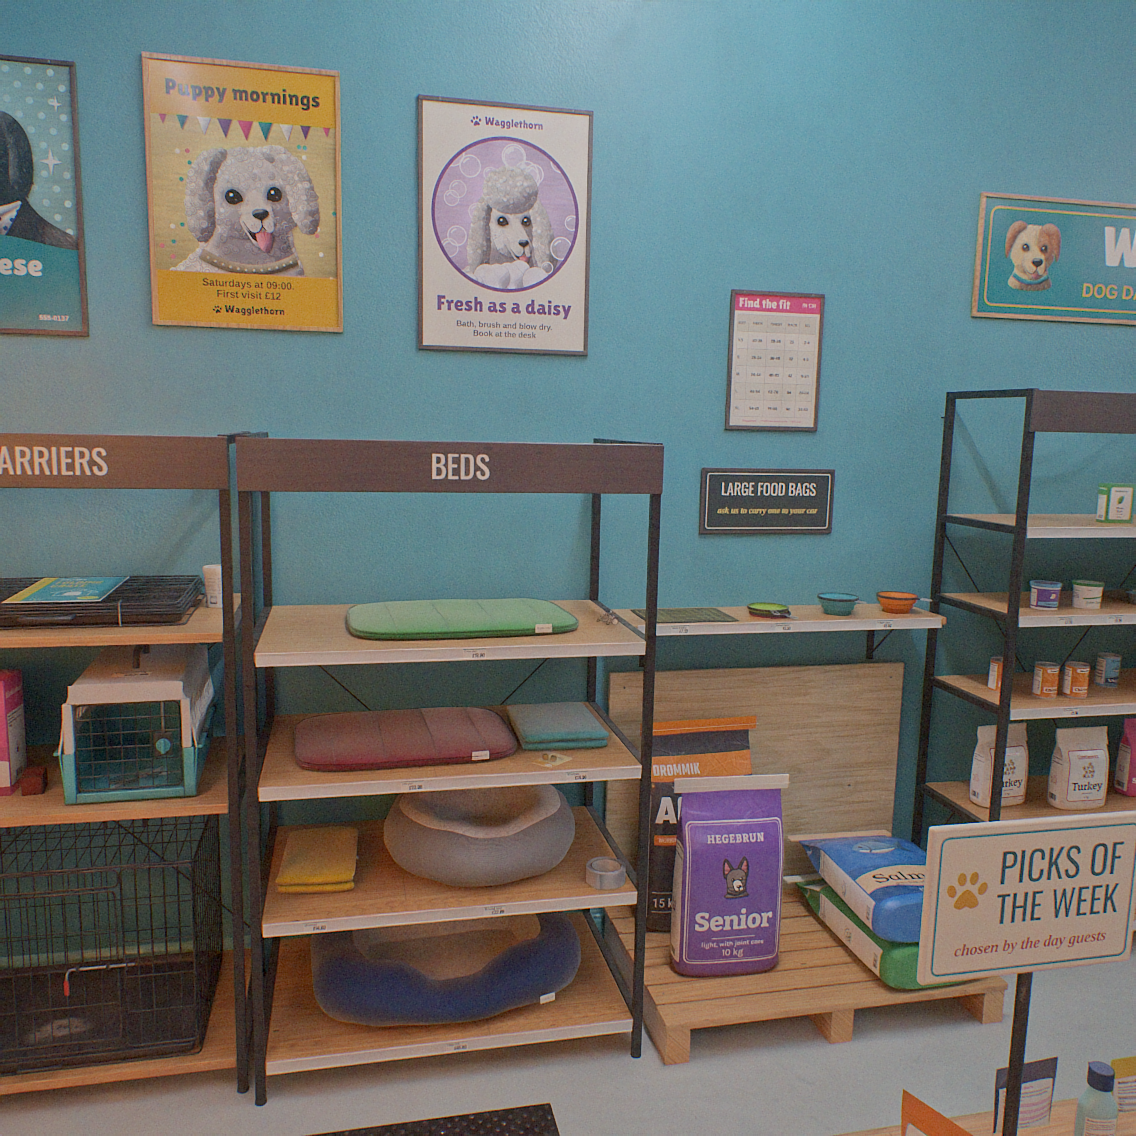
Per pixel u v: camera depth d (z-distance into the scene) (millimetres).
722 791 2927
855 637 3465
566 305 3055
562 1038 2701
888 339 3320
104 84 2693
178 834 3046
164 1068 2532
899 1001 2868
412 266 2944
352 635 2580
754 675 3359
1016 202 3339
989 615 3157
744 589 3343
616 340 3115
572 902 2649
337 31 2801
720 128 3086
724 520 3272
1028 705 3154
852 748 3488
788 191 3165
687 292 3142
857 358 3306
